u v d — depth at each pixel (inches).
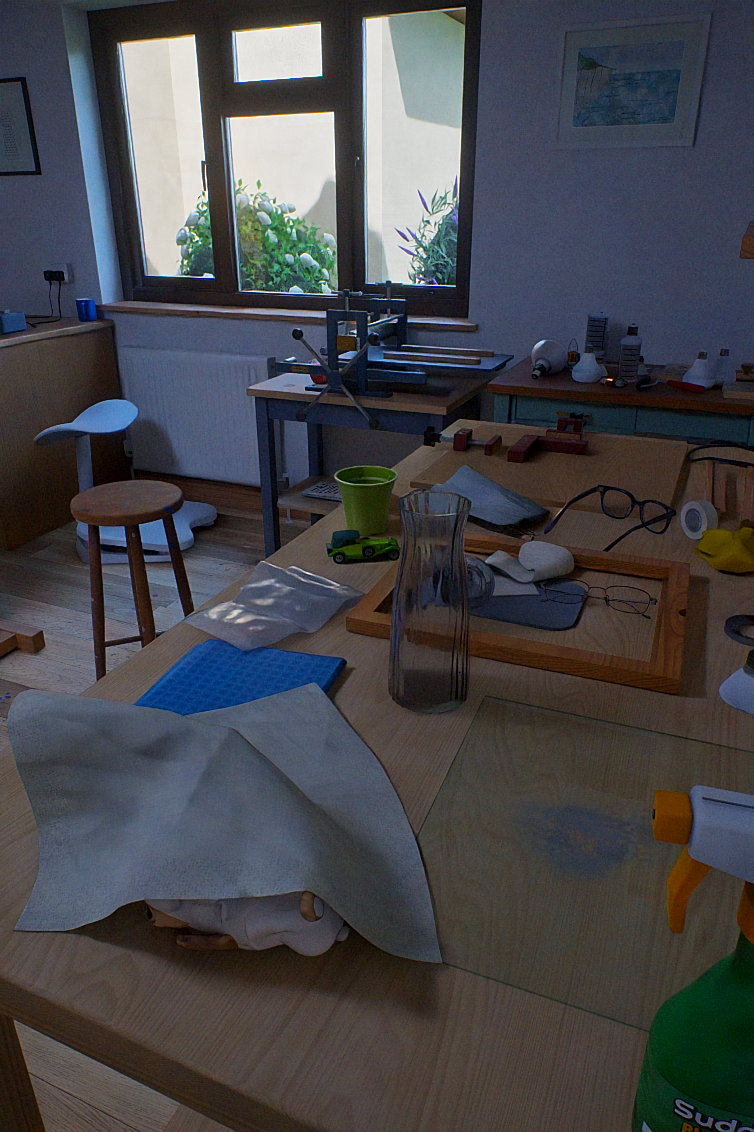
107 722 22.80
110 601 117.06
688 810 12.83
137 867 20.57
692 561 42.93
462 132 117.71
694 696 31.21
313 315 130.72
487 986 19.71
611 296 111.67
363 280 132.63
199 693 31.06
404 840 24.09
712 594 39.31
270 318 133.14
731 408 90.31
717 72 97.09
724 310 106.65
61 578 124.39
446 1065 17.91
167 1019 18.96
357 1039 18.48
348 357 114.52
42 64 133.71
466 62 113.73
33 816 25.28
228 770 21.86
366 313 108.22
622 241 108.44
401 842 24.00
